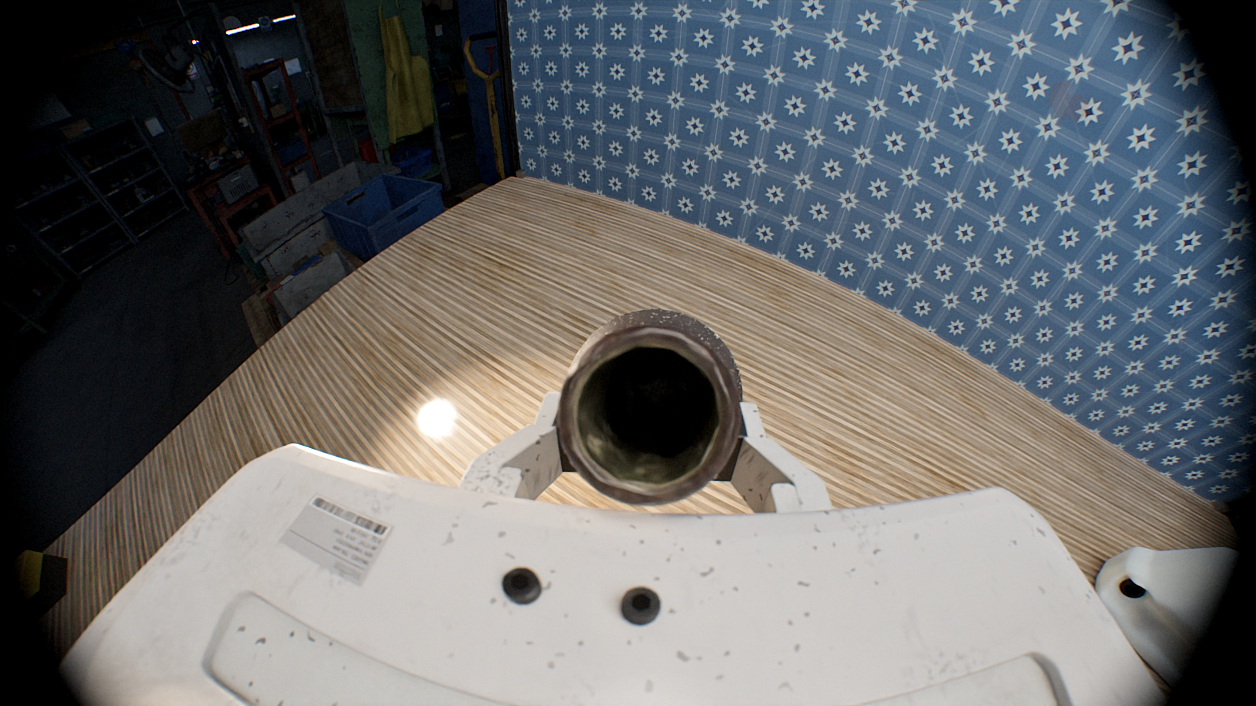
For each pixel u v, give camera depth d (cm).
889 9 27.7
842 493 35.1
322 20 143.8
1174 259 19.0
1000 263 37.9
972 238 39.3
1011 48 21.6
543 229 67.4
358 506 5.9
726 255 63.2
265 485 5.7
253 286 173.4
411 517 5.9
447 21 658.6
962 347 49.6
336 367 44.7
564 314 52.4
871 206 47.6
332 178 188.5
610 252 62.5
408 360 46.2
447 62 676.3
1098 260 26.5
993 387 44.4
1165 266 20.1
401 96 188.3
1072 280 30.5
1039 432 37.8
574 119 67.3
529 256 61.6
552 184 81.1
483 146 249.0
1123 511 26.1
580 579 5.2
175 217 348.9
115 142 238.2
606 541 5.8
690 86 51.5
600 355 6.0
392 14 148.5
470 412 41.4
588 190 78.0
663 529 6.1
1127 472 30.2
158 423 112.9
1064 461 33.7
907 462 37.0
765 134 50.6
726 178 59.6
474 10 167.8
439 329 50.1
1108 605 17.9
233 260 224.1
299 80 462.7
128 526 22.7
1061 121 22.2
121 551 20.5
